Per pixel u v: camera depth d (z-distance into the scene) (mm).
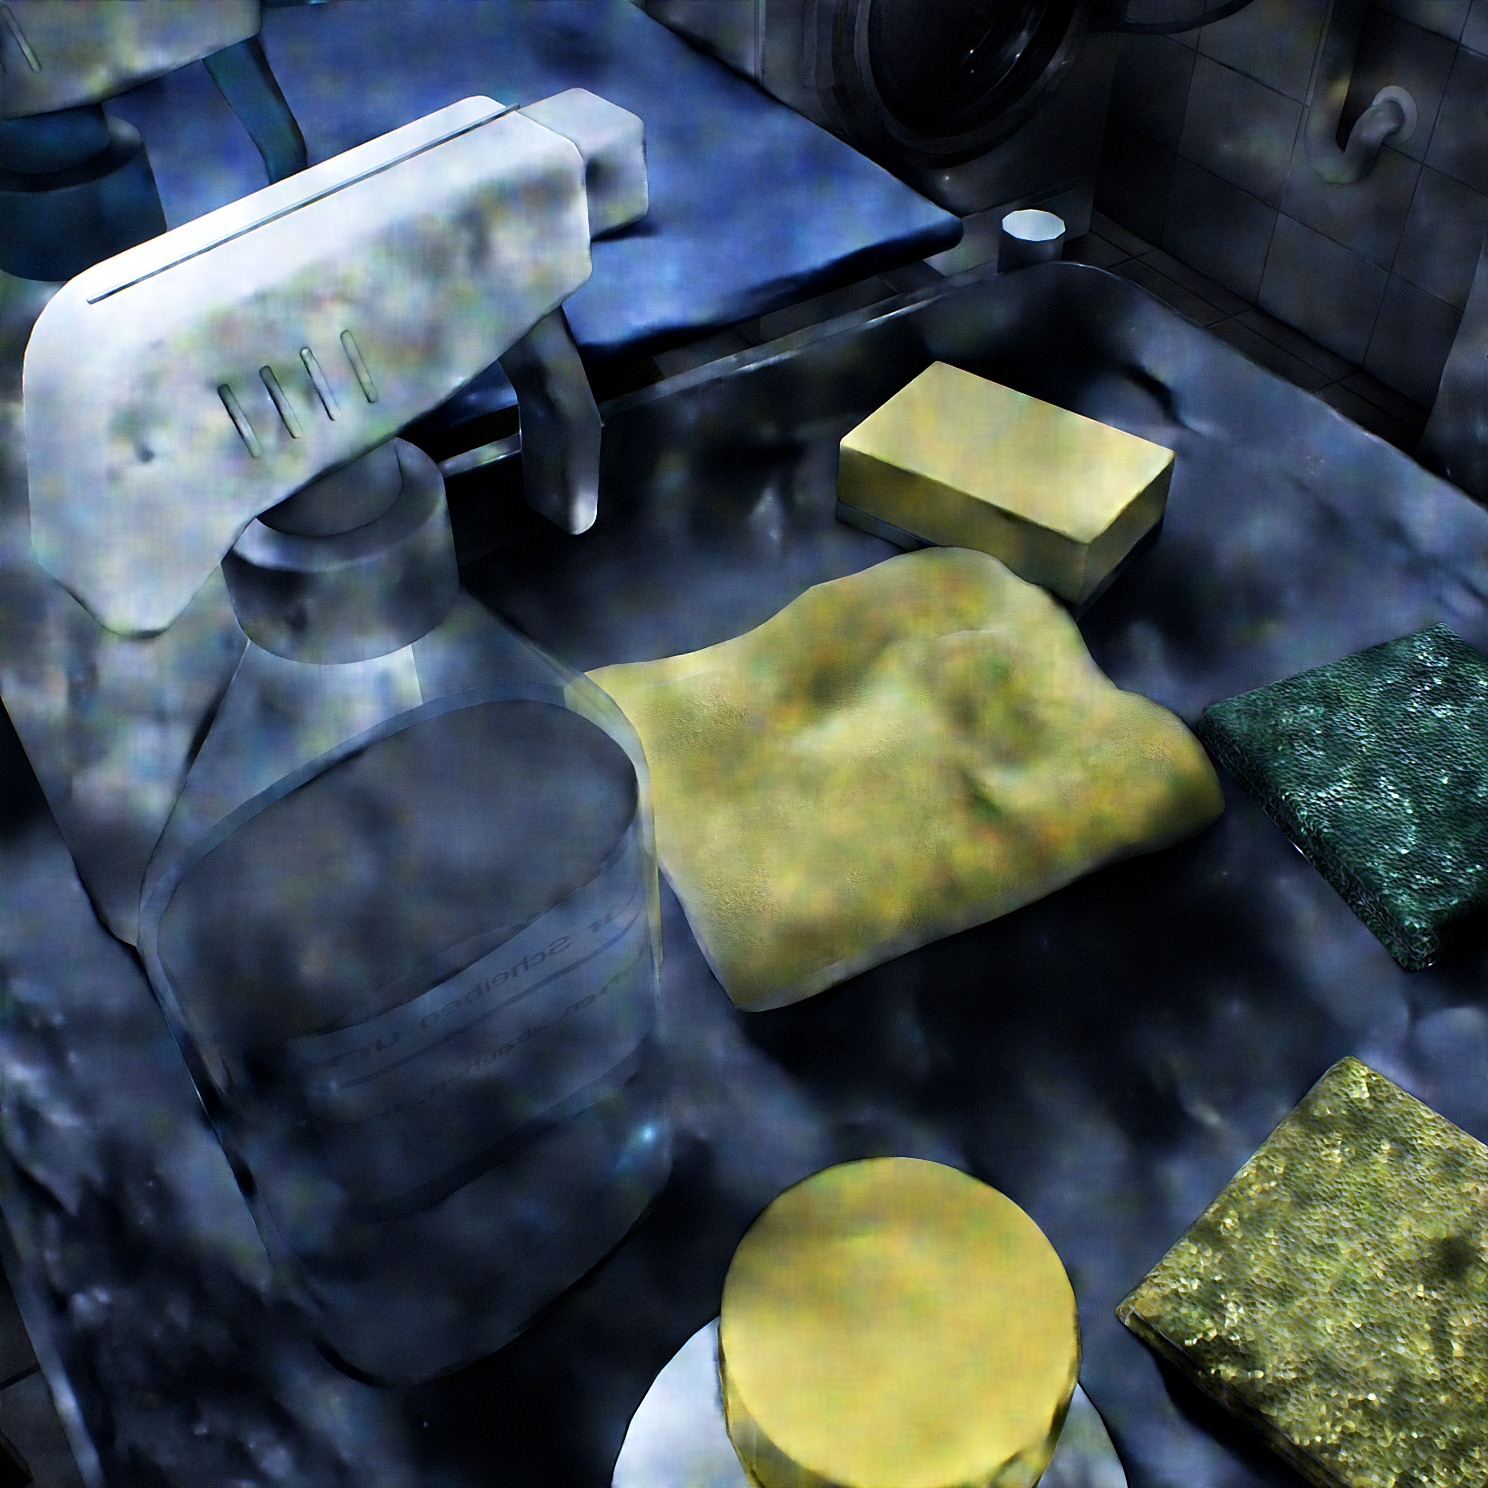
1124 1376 369
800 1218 182
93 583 213
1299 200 2272
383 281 215
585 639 539
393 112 728
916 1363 170
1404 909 441
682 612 549
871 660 470
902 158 2170
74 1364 355
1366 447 560
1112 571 552
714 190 678
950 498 544
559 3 810
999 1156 407
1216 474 601
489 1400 365
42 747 394
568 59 765
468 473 544
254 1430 360
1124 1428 361
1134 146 2492
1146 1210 397
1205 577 561
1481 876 449
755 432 606
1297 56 2180
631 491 588
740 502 590
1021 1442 165
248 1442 358
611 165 237
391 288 217
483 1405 365
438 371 230
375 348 220
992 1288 176
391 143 228
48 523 218
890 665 466
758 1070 425
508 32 786
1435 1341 358
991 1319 174
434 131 229
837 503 578
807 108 2091
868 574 484
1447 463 1776
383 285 216
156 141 709
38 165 310
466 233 221
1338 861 458
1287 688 500
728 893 414
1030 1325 173
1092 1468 208
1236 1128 413
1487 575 539
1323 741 485
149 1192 400
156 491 208
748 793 442
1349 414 2227
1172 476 600
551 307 239
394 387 226
